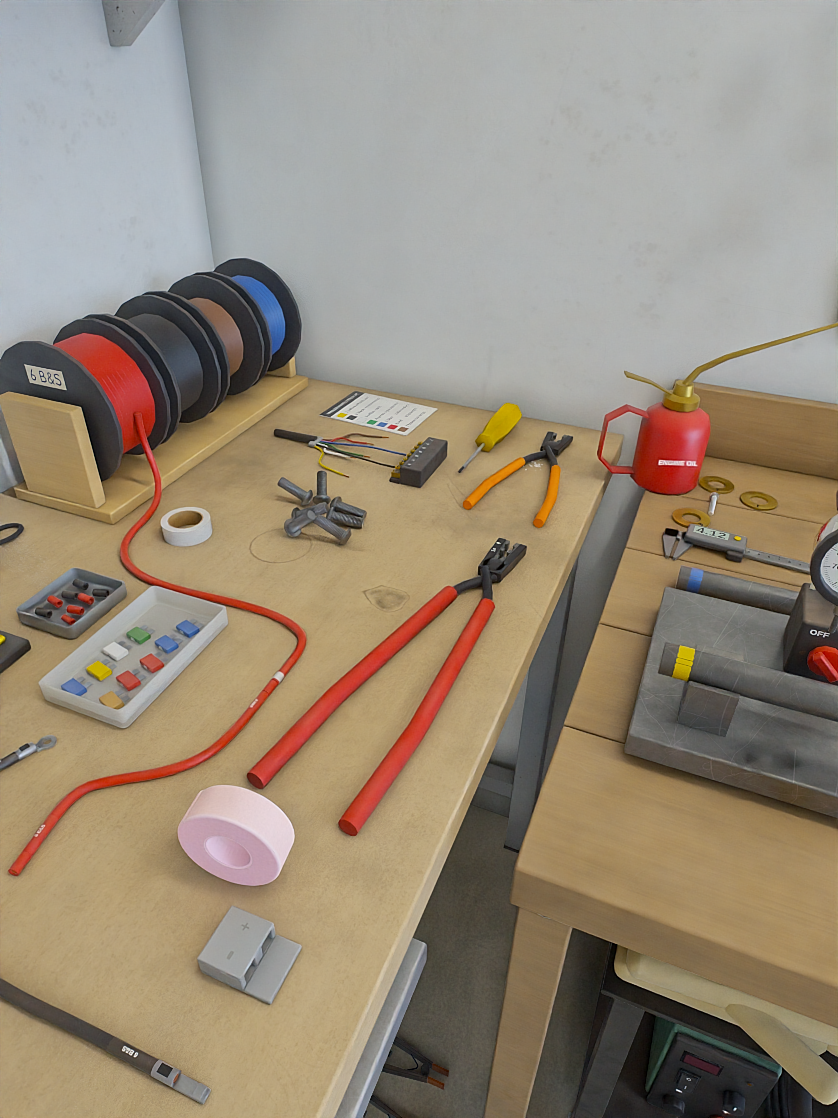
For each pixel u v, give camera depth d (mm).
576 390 1040
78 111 868
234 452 984
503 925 1405
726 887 495
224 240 1124
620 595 748
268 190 1055
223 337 976
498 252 980
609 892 490
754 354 928
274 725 603
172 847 512
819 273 856
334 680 645
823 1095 618
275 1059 408
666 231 893
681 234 889
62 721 602
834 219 824
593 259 941
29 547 800
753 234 861
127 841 515
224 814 453
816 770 536
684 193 865
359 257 1057
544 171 908
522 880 509
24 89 801
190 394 929
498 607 730
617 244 921
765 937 468
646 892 491
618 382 1011
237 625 702
